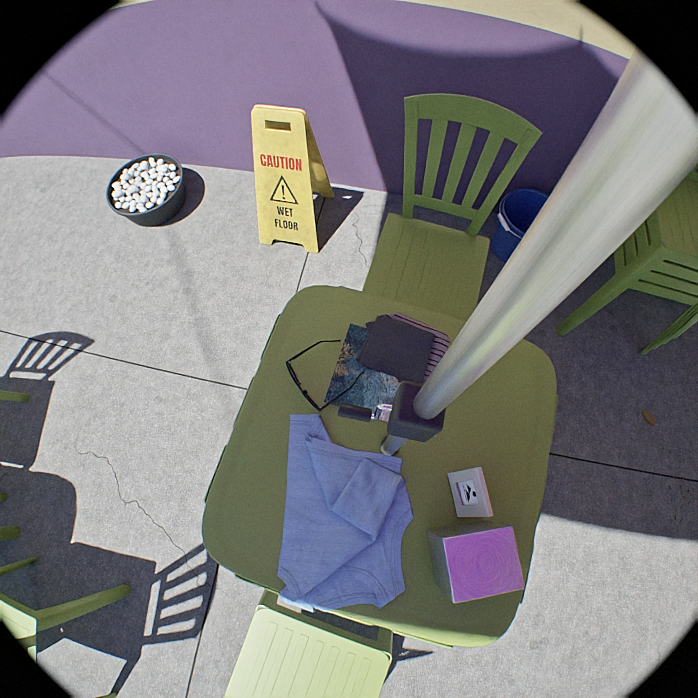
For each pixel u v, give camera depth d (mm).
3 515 1398
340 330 891
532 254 144
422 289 1230
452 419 822
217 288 1736
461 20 1081
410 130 1058
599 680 1199
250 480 782
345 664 889
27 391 1577
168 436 1516
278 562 730
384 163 1742
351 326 890
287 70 1385
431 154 1113
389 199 1899
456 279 1243
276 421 821
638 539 1370
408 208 1291
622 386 1577
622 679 1190
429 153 1113
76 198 1938
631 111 82
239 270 1767
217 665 1245
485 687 1216
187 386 1585
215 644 1269
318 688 869
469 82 1283
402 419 420
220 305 1708
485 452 798
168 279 1755
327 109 1526
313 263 1777
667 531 1375
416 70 1287
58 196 1949
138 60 1407
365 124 1561
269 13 1174
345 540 729
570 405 1552
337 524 749
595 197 106
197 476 1466
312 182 1780
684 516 1391
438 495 771
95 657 1234
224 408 1554
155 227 1856
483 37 1116
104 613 1292
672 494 1423
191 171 1977
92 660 1229
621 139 89
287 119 1297
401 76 1323
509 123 963
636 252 1208
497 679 1224
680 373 1595
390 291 1228
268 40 1275
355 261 1780
